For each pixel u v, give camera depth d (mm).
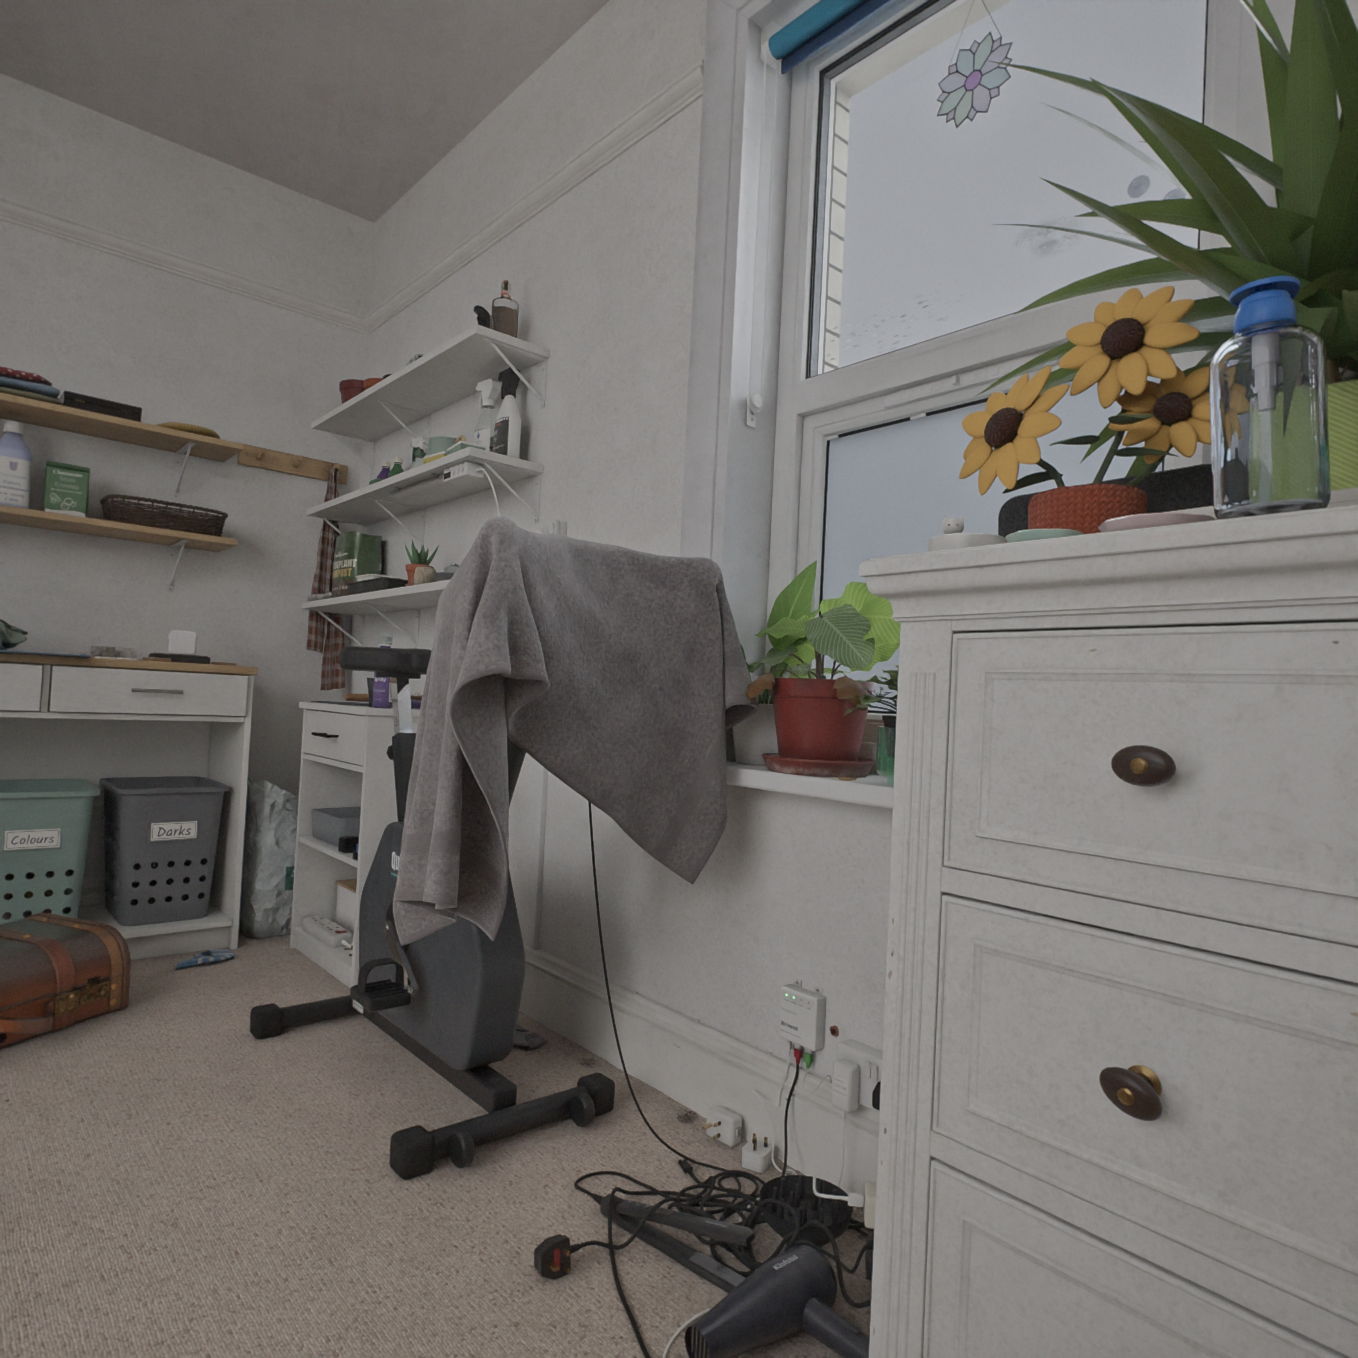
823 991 1562
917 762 792
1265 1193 578
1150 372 883
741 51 1834
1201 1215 606
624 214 2138
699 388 1866
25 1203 1354
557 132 2391
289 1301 1169
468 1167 1519
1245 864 597
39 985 1954
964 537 815
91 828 2795
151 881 2600
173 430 2721
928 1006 772
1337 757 562
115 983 2120
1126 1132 645
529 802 2322
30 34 2453
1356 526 538
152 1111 1660
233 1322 1125
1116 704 666
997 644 741
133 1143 1543
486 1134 1567
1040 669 708
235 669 2663
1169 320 881
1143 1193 634
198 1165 1484
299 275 3185
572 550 1482
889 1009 802
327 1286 1201
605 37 2240
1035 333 1459
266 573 3127
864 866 1510
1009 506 1116
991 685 742
